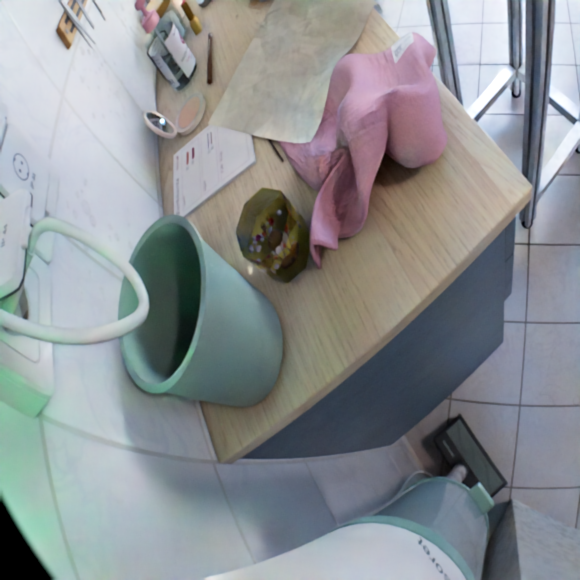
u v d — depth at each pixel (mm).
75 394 129
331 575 63
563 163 1074
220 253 366
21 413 66
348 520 377
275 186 397
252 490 264
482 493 219
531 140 809
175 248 264
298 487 341
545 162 1229
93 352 172
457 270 320
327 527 326
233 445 256
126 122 407
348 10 522
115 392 175
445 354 507
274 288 335
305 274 337
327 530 320
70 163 241
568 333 941
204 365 199
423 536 112
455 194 349
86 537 60
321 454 439
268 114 454
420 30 1674
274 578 52
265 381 269
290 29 534
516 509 641
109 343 198
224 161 428
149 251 246
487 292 457
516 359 942
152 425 196
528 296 1025
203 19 637
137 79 498
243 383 242
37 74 213
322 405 321
